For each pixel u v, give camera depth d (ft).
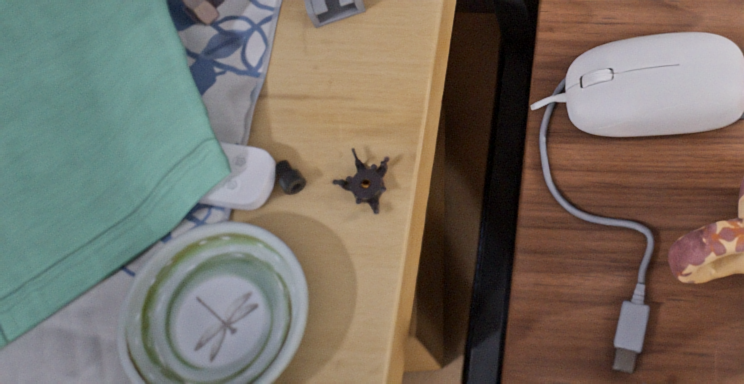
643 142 2.186
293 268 1.818
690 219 2.100
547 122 2.210
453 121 4.203
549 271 2.065
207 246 1.868
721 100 2.109
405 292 1.904
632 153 2.176
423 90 2.055
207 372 1.782
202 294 1.848
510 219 3.996
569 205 2.116
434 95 2.096
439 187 3.950
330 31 2.133
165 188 1.922
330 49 2.112
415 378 3.723
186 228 1.931
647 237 2.071
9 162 2.007
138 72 2.024
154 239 1.911
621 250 2.077
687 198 2.122
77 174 1.987
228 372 1.781
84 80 2.085
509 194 4.046
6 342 1.843
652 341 1.988
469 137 4.165
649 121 2.123
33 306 1.868
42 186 1.979
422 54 2.095
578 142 2.195
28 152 2.014
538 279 2.058
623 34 2.314
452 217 4.007
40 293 1.878
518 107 4.224
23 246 1.921
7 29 2.155
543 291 2.046
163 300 1.836
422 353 3.502
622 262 2.065
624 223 2.088
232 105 2.040
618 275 2.053
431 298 3.618
